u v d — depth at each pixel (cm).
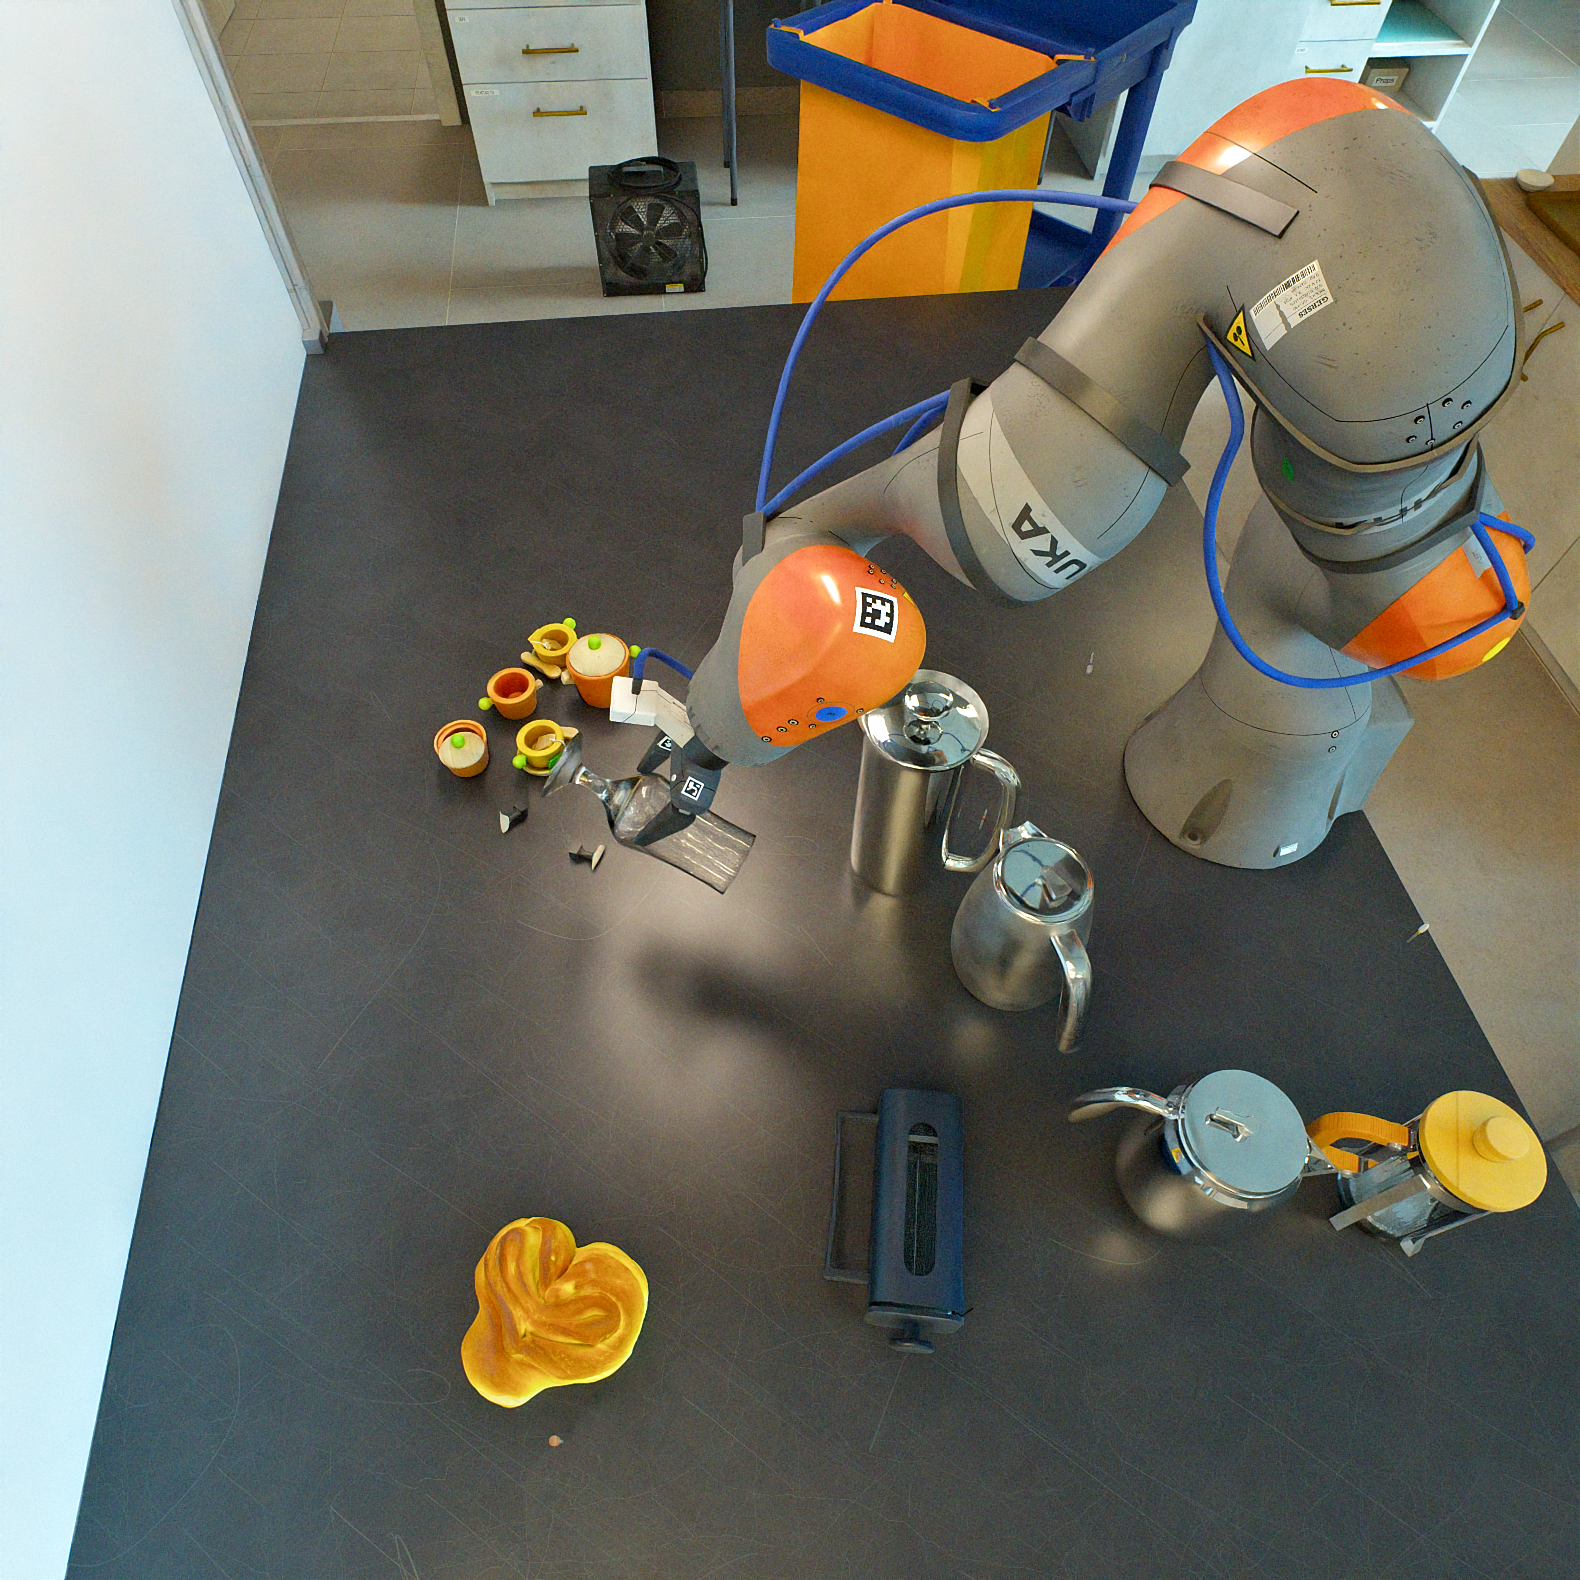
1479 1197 78.5
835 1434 84.3
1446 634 82.6
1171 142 344.3
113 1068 91.4
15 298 89.5
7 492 85.5
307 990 104.8
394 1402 84.8
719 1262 91.3
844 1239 92.7
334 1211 93.0
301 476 148.8
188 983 104.9
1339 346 51.7
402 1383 85.6
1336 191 51.5
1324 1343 88.8
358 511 144.9
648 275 306.4
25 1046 80.1
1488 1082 102.2
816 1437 84.1
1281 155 53.7
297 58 392.3
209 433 125.8
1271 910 112.5
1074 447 60.7
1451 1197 80.9
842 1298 89.9
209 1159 95.3
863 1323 88.9
